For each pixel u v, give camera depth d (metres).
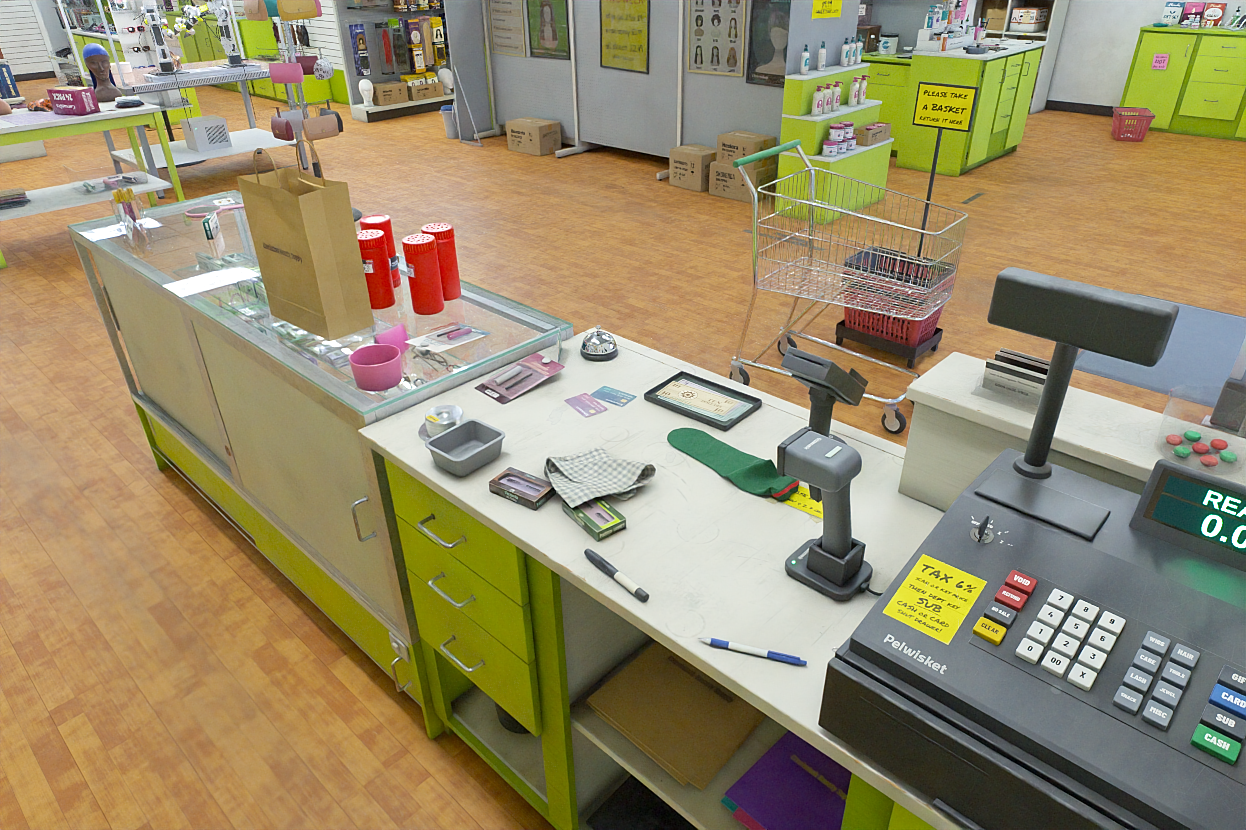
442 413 1.541
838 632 1.082
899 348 3.701
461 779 1.939
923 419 1.262
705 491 1.361
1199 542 0.915
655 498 1.346
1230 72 7.336
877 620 0.902
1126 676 0.798
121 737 2.059
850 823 1.030
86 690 2.191
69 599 2.497
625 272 4.841
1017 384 1.186
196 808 1.886
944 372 1.284
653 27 6.418
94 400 3.590
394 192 6.469
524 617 1.413
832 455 1.080
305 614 2.424
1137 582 0.885
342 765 1.977
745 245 5.223
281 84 10.001
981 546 0.955
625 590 1.158
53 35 13.833
